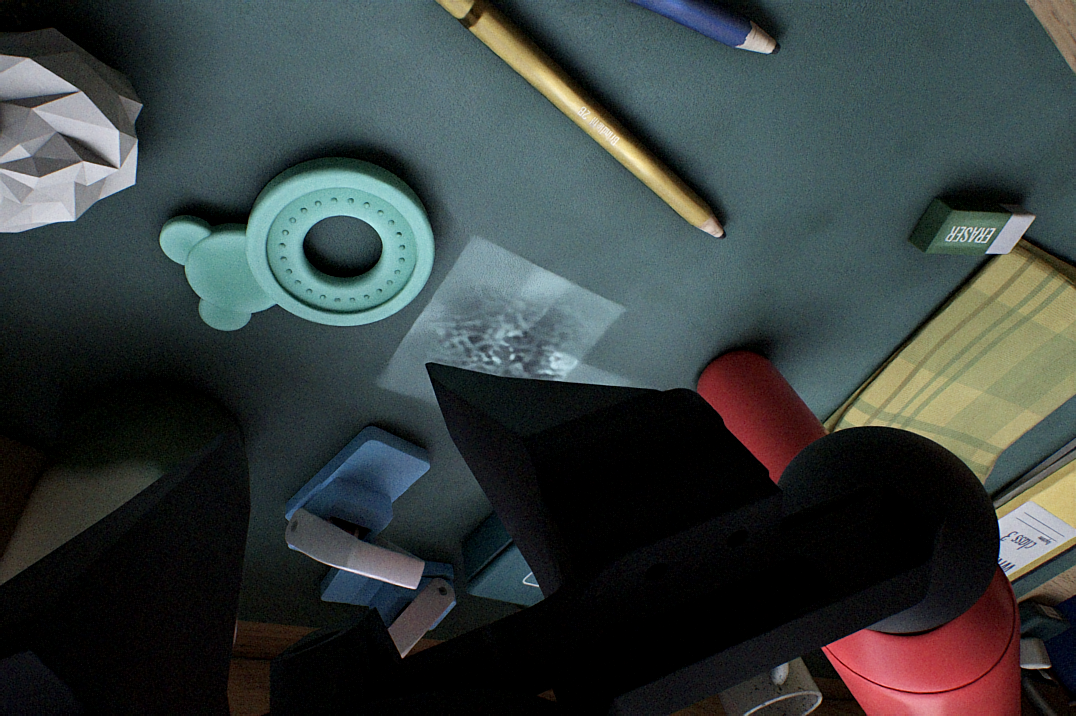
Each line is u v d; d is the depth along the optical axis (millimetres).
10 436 286
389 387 316
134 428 260
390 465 338
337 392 311
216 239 237
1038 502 543
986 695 188
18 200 180
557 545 94
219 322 261
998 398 435
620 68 239
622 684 93
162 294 258
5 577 214
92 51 200
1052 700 1293
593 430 92
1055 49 275
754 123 266
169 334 270
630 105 249
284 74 216
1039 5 260
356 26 211
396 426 335
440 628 484
